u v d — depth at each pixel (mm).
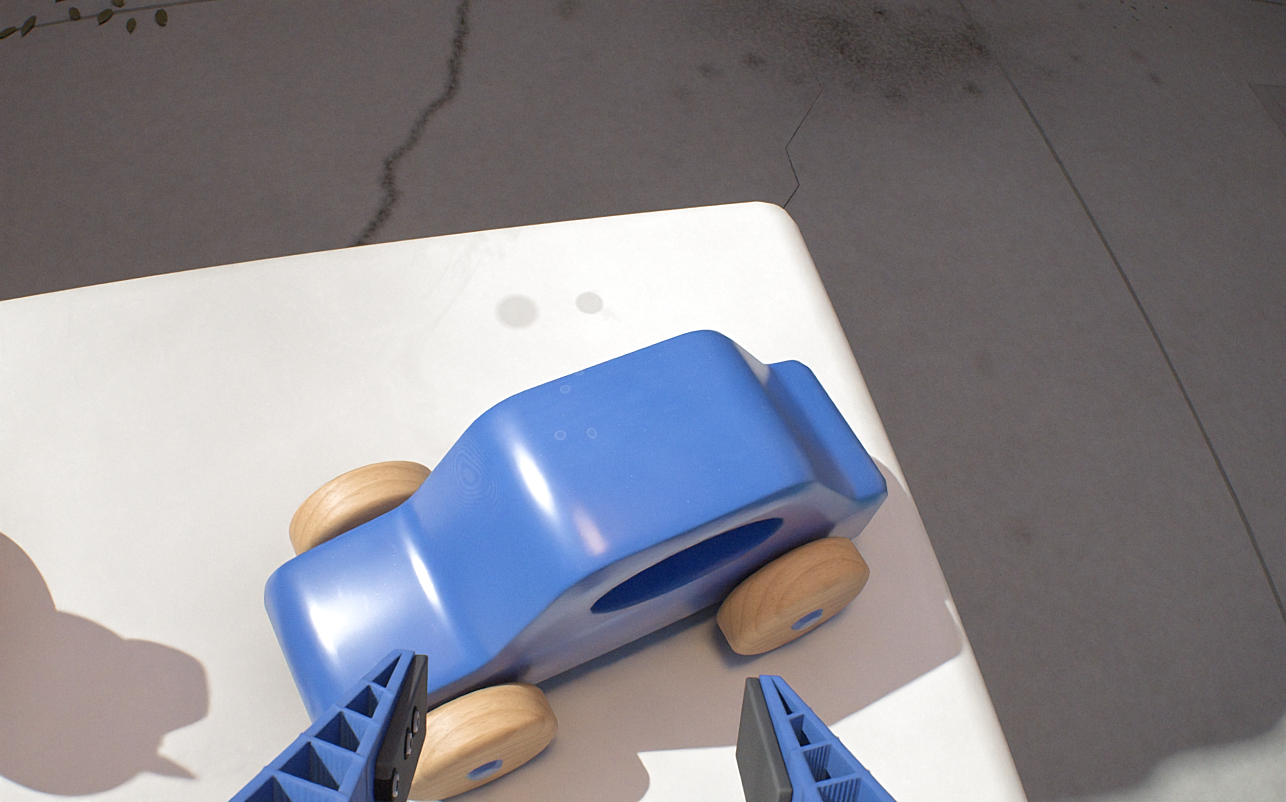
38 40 1282
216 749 212
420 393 264
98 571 228
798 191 1293
